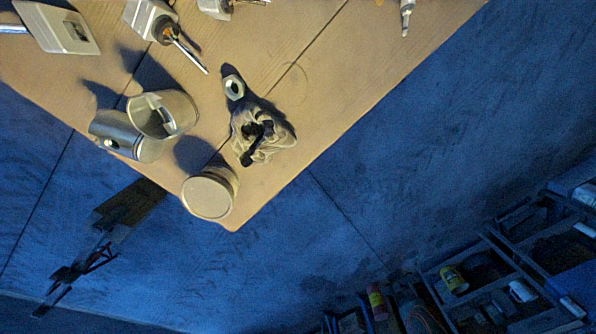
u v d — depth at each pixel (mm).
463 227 1943
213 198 277
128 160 286
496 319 1739
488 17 939
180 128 226
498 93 1174
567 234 1657
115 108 247
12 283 1438
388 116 1149
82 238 1306
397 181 1454
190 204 276
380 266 2127
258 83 256
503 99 1202
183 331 2277
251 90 259
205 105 261
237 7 211
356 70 265
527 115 1297
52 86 225
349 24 235
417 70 1027
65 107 238
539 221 1823
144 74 232
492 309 1796
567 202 1618
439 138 1293
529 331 1368
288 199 1390
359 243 1825
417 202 1623
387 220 1696
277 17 221
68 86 227
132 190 1048
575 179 1616
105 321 1904
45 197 1106
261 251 1671
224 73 244
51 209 1153
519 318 1748
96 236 876
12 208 1113
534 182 1711
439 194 1608
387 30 244
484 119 1263
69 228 1247
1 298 1505
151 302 1847
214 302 2021
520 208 1776
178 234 1417
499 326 1802
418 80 1057
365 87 279
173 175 311
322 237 1691
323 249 1791
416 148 1310
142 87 239
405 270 2268
